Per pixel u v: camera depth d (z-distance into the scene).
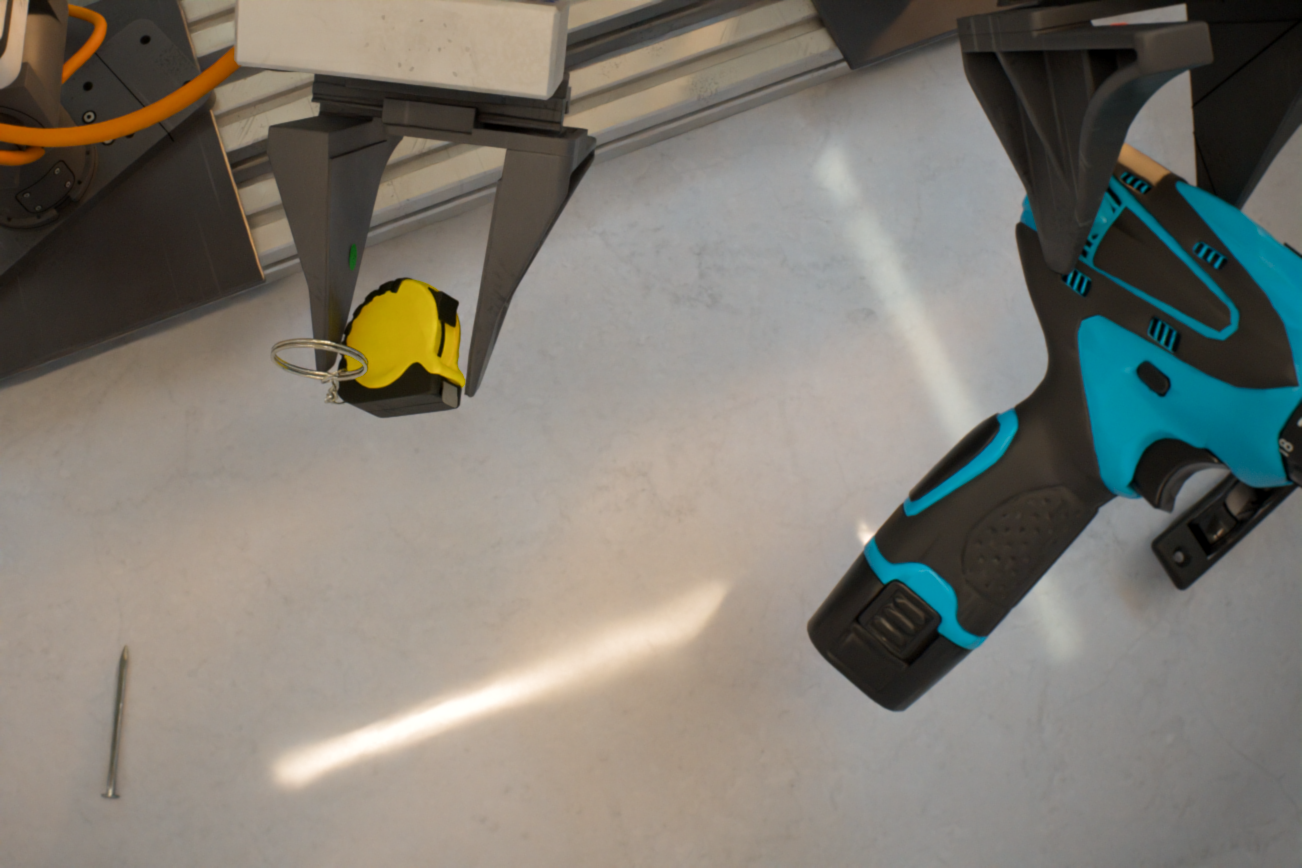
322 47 0.322
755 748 0.539
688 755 0.538
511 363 0.617
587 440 0.600
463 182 0.614
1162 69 0.255
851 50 0.632
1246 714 0.530
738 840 0.521
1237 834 0.506
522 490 0.591
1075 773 0.525
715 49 0.642
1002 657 0.550
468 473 0.595
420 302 0.382
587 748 0.541
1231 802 0.513
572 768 0.538
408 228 0.640
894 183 0.652
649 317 0.625
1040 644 0.551
